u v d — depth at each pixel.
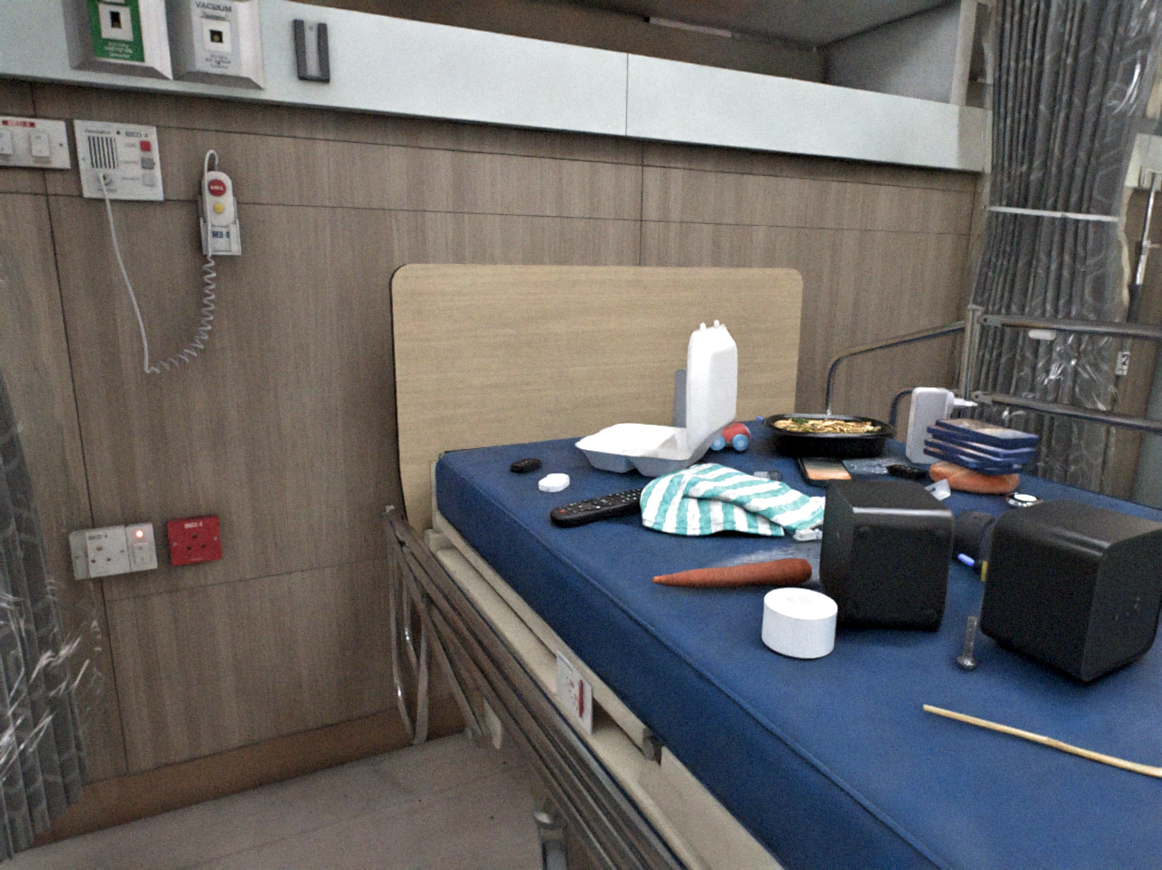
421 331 1.411
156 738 1.465
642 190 1.695
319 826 1.465
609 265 1.696
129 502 1.360
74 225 1.240
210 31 1.230
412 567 1.326
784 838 0.564
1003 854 0.449
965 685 0.626
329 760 1.630
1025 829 0.469
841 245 1.990
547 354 1.537
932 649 0.681
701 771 0.660
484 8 1.882
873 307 2.088
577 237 1.647
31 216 1.213
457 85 1.429
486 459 1.343
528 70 1.484
